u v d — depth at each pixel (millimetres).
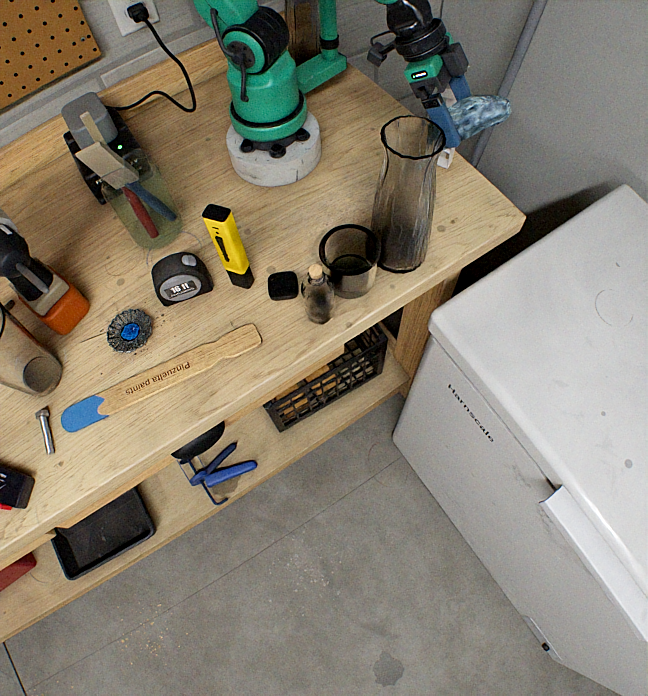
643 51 656
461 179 692
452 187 686
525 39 763
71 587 1123
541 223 1162
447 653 1188
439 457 1044
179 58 749
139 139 763
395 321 1599
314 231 663
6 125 671
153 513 1200
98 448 552
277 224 671
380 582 1278
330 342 600
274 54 534
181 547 1337
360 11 891
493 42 936
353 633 1225
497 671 1156
